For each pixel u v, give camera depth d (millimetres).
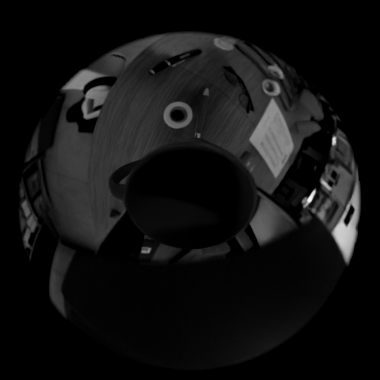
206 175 137
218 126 187
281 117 170
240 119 180
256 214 54
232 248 1958
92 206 216
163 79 92
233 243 1979
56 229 796
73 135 376
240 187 66
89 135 482
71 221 896
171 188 135
